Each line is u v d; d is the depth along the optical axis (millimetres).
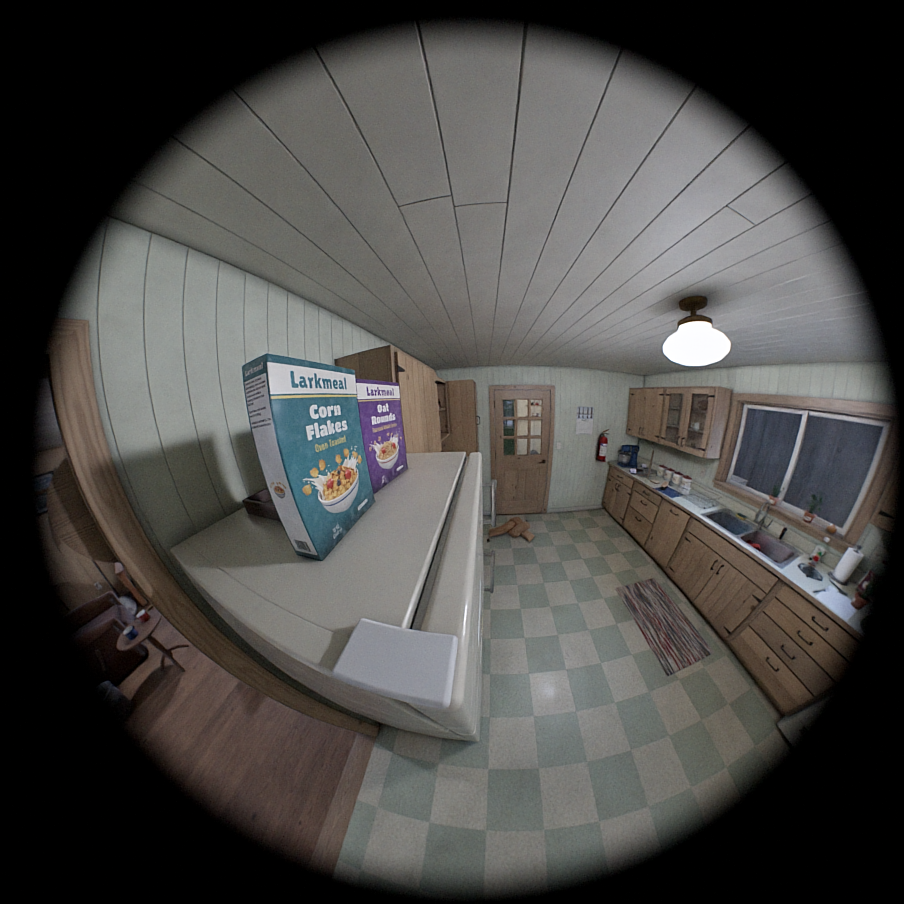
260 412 157
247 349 340
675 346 505
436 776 371
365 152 111
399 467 561
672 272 329
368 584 193
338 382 277
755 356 564
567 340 1309
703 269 253
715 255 186
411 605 172
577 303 720
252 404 155
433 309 840
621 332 965
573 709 652
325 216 217
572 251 390
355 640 117
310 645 109
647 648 857
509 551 2358
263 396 152
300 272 363
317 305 572
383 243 356
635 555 1849
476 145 125
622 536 2238
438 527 313
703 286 317
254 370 143
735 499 980
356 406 337
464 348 1639
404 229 321
